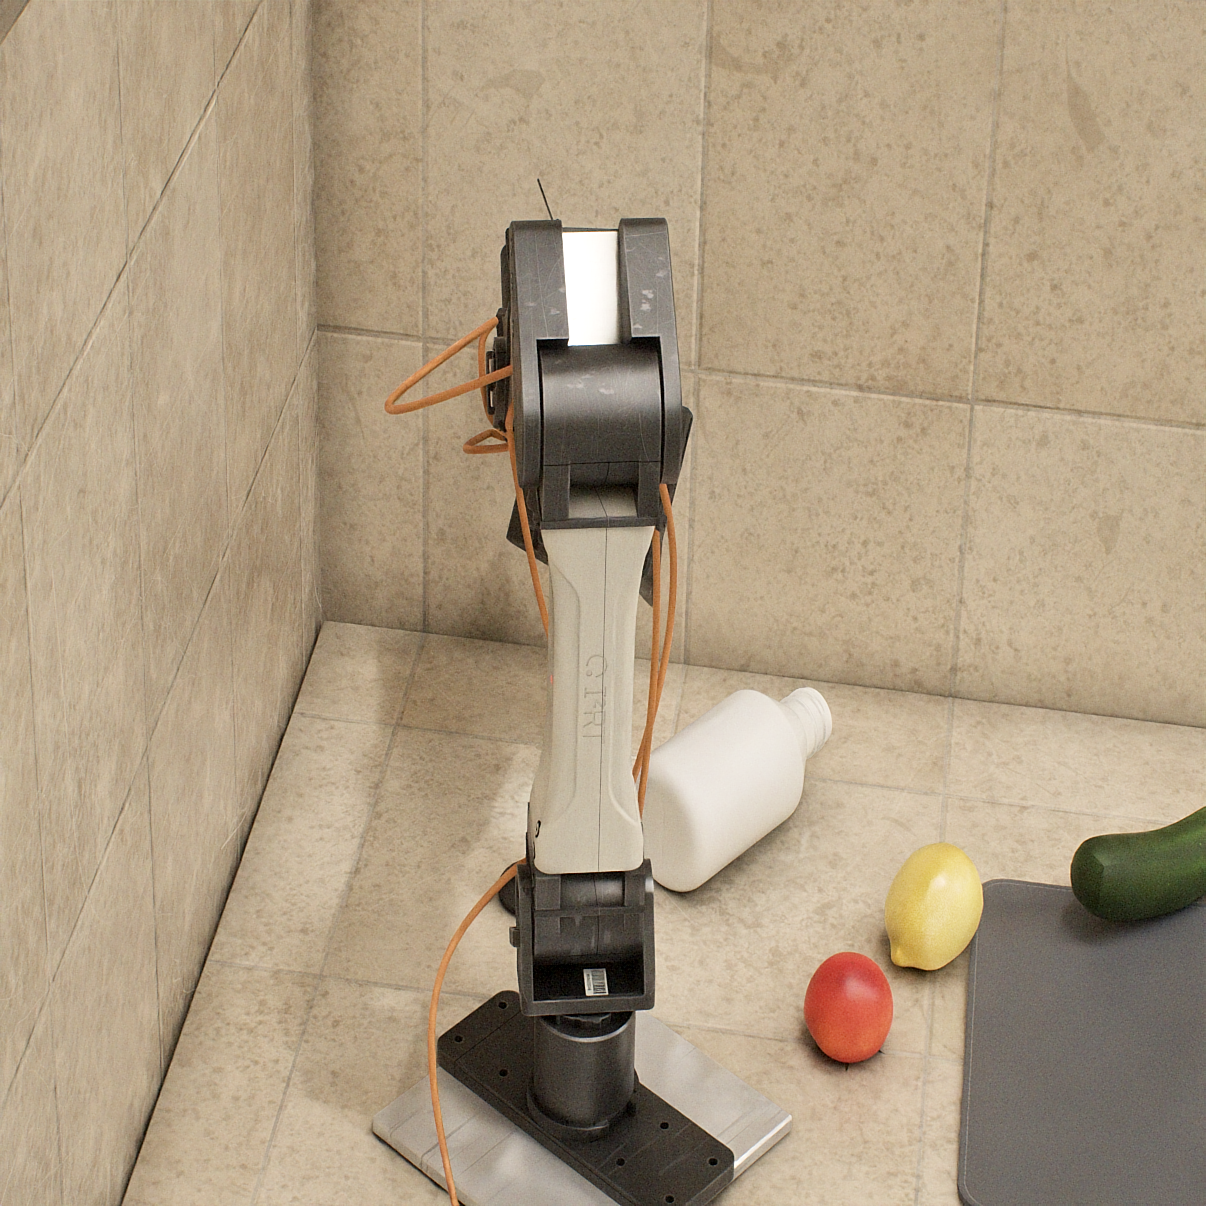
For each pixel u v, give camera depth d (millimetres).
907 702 2302
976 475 2239
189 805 1984
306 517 2280
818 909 2113
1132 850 2071
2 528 1550
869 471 2250
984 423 2223
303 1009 2017
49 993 1695
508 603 2334
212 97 1910
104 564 1743
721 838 2090
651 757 2099
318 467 2310
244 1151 1914
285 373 2173
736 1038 2009
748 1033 2013
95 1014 1794
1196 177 2129
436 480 2302
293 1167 1905
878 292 2195
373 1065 1978
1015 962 2069
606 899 1863
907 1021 2028
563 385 1722
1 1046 1613
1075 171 2139
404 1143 1909
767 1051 2001
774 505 2271
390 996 2029
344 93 2192
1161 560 2245
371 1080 1967
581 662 1788
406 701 2282
